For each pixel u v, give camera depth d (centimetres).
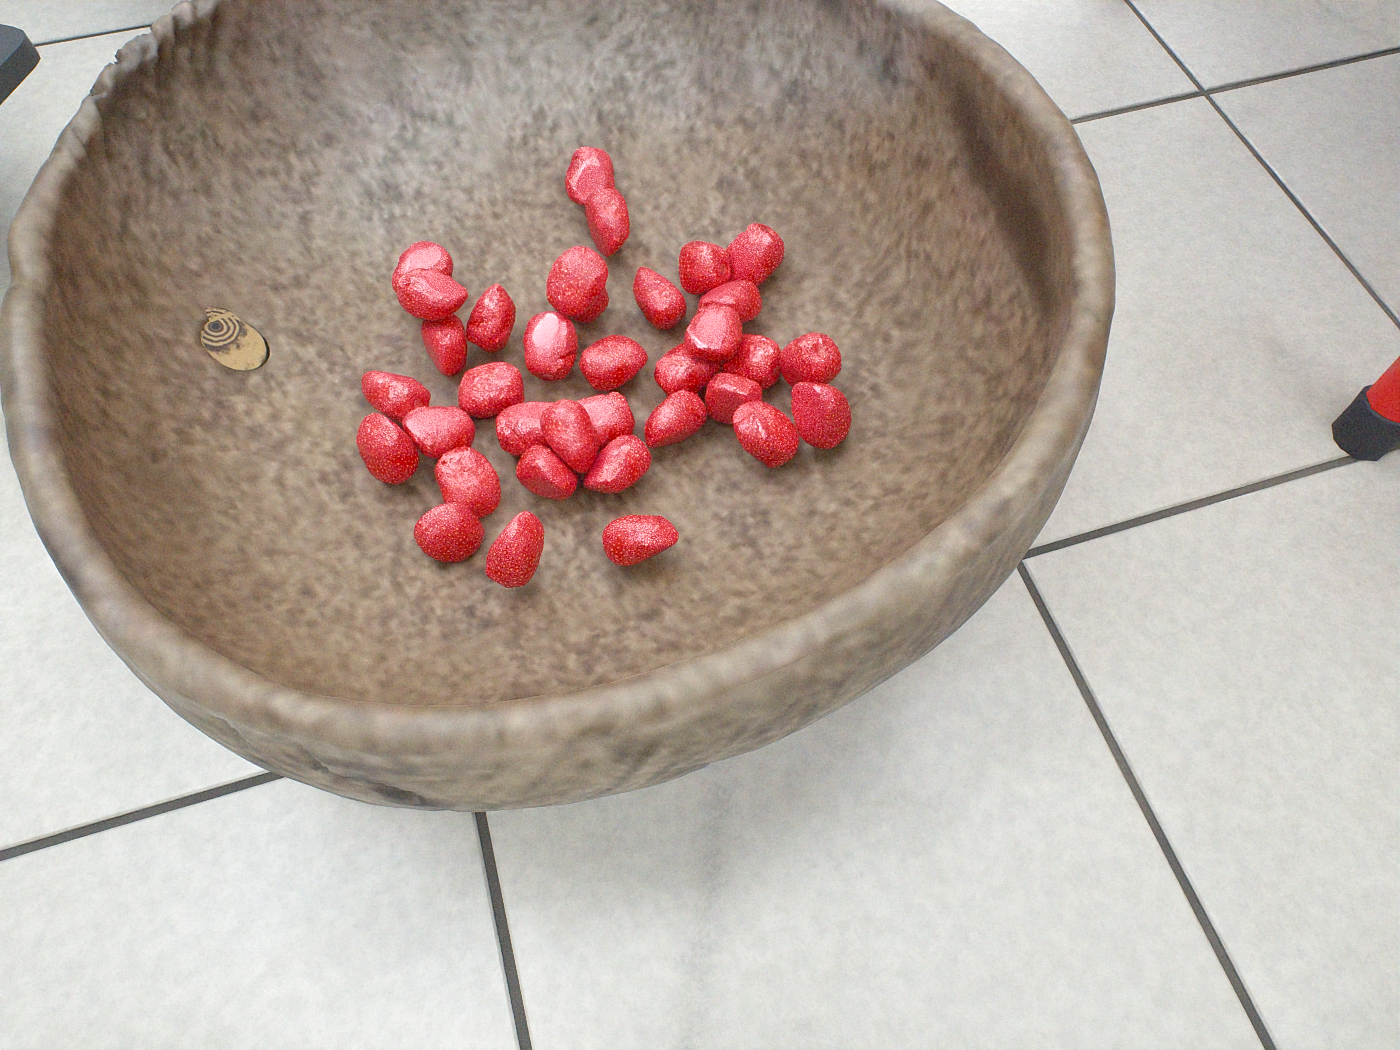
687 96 55.5
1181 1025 39.6
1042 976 40.4
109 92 44.3
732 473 48.1
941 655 47.2
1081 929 41.3
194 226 49.2
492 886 42.1
